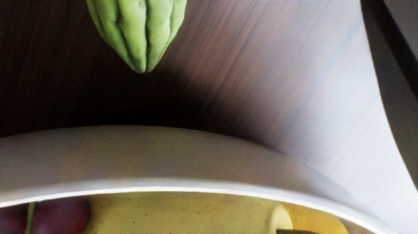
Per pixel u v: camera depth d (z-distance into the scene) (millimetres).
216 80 287
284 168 256
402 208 390
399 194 379
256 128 314
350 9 271
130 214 246
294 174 255
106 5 209
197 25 263
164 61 273
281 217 248
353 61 293
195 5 256
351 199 269
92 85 276
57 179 215
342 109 316
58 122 288
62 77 270
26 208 250
